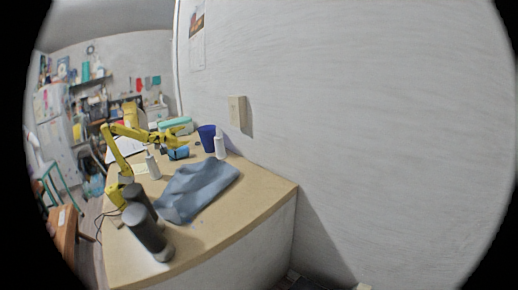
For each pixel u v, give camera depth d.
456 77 0.139
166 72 2.645
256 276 0.412
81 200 0.747
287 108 0.444
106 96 1.575
